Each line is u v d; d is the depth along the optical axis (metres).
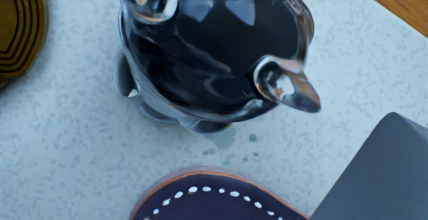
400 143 0.076
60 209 0.225
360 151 0.089
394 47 0.231
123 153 0.224
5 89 0.212
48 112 0.216
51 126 0.217
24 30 0.200
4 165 0.218
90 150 0.222
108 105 0.219
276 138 0.232
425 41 0.232
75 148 0.221
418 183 0.066
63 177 0.222
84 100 0.217
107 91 0.218
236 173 0.228
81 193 0.225
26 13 0.198
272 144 0.232
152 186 0.225
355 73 0.231
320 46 0.226
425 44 0.233
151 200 0.215
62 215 0.226
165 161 0.227
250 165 0.233
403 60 0.233
